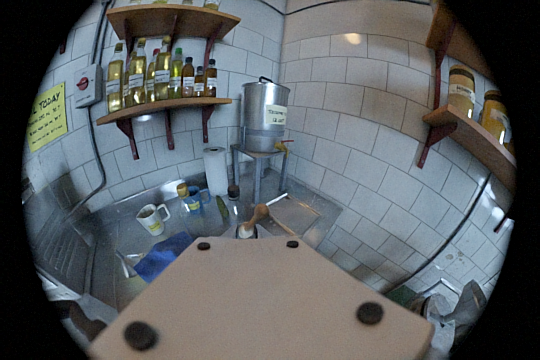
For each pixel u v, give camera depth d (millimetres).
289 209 573
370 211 496
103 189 239
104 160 219
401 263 358
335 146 563
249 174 847
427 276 197
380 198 445
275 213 542
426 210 258
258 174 507
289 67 576
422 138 232
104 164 223
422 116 202
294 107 663
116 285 113
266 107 409
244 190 678
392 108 298
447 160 149
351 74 367
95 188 199
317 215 550
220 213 509
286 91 413
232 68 464
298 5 286
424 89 146
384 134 365
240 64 475
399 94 249
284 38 493
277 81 676
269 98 393
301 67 525
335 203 648
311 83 530
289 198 646
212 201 568
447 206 161
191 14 120
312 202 642
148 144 369
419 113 209
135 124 290
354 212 568
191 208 455
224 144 652
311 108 589
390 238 419
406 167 321
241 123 485
